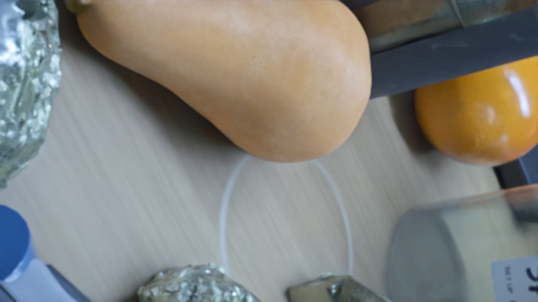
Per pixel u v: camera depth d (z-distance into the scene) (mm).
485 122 411
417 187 446
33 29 211
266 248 336
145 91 302
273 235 341
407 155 445
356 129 409
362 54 297
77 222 265
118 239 277
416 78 358
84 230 266
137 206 287
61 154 266
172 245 296
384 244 407
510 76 409
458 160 442
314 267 358
